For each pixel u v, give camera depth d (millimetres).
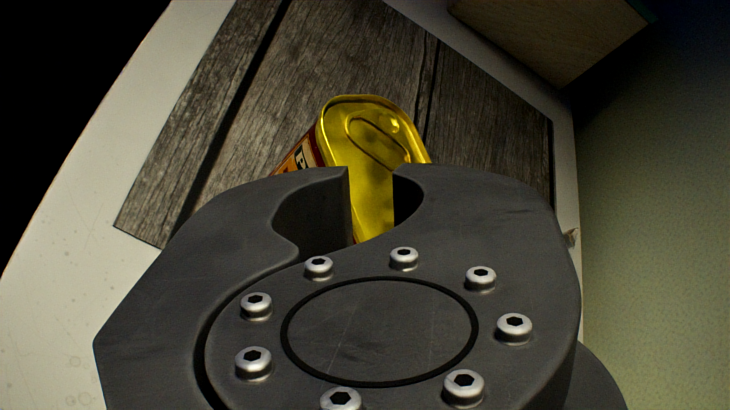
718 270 365
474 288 73
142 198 278
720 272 363
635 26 494
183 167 299
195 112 318
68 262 244
